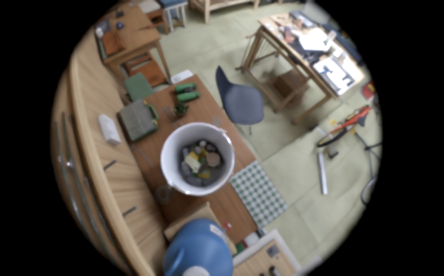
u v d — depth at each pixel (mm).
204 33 2314
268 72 2112
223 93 1406
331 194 1609
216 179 817
